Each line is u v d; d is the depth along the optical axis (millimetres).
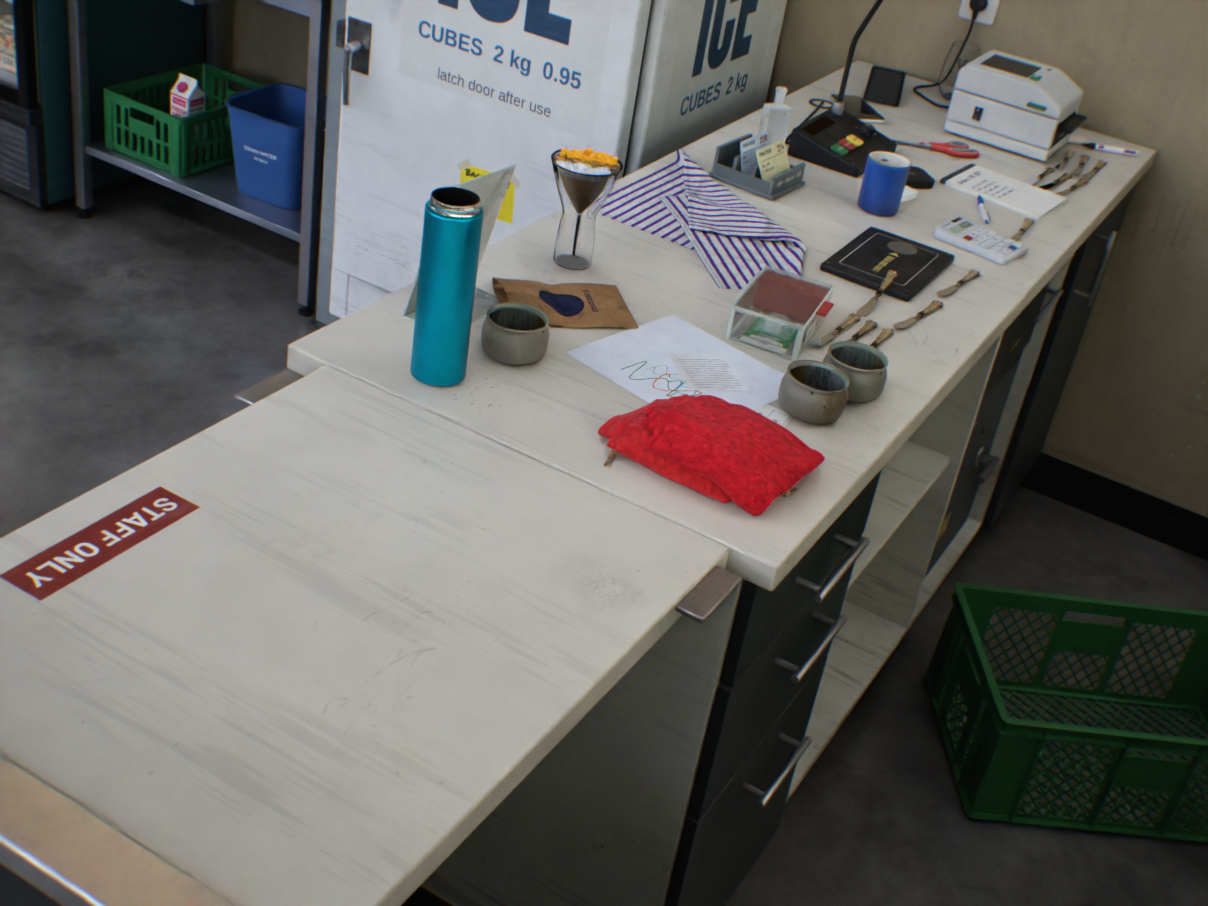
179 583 1499
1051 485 3732
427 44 3260
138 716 1331
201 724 1334
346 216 3578
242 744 1321
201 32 4530
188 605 1472
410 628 1492
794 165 2838
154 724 1326
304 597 1510
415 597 1536
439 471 1746
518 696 1429
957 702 2984
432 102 3315
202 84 4433
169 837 1219
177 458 1688
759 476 1759
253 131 3919
